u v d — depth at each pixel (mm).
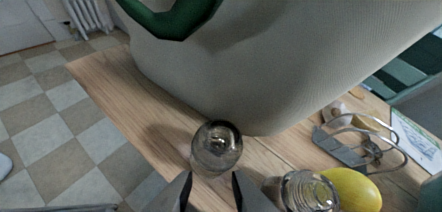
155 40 202
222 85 176
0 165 580
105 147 829
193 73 195
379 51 78
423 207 185
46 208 312
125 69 263
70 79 1050
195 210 753
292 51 98
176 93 241
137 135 194
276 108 143
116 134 893
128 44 313
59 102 916
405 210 218
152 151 187
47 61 1100
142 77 260
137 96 233
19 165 654
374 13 65
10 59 1022
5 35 975
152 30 116
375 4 63
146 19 109
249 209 56
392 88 1801
